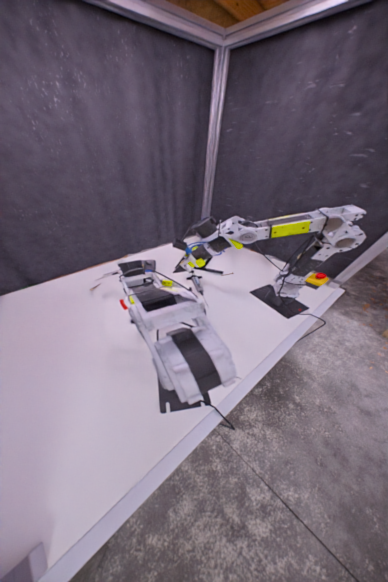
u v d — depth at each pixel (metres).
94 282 0.836
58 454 0.369
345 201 0.672
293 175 0.723
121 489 0.332
